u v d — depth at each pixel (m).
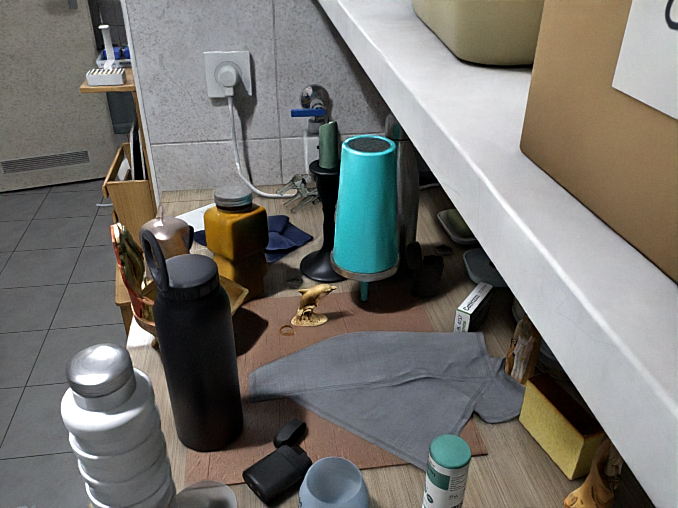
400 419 0.704
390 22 0.392
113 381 0.462
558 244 0.155
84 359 0.474
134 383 0.489
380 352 0.789
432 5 0.343
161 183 1.221
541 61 0.186
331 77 1.156
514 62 0.297
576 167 0.173
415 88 0.270
